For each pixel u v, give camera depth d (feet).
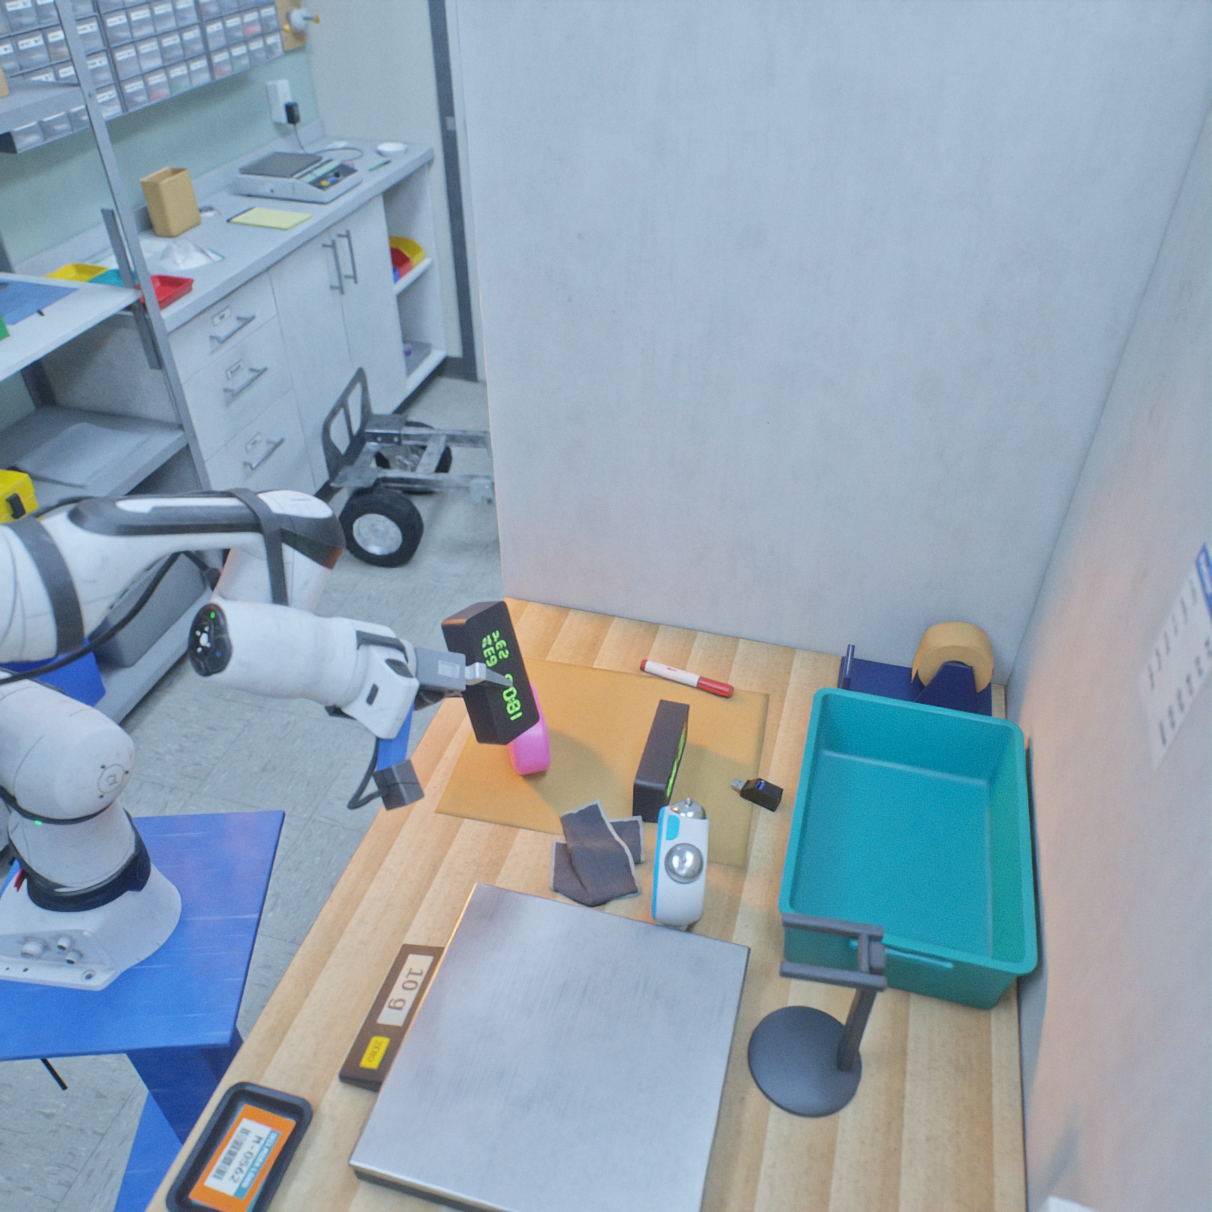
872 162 3.405
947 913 3.643
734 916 3.638
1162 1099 2.121
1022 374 3.716
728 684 4.511
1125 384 3.458
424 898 3.685
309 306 9.871
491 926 3.424
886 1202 2.899
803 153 3.445
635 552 4.702
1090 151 3.218
